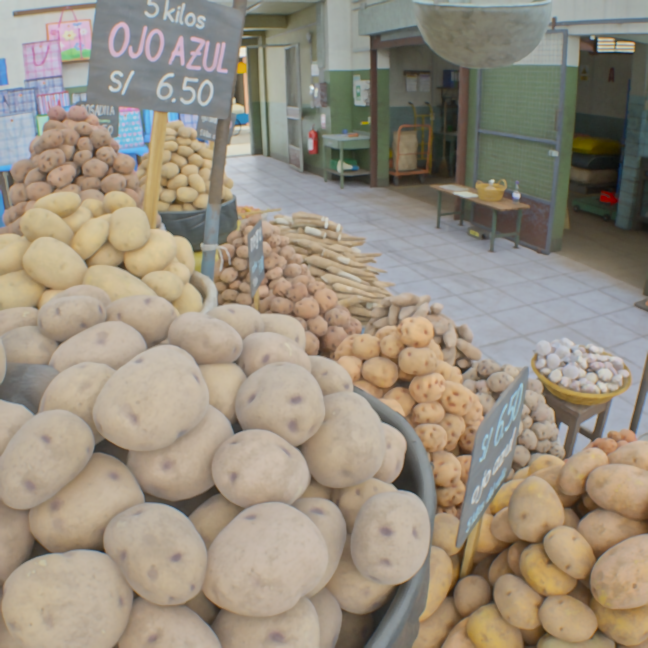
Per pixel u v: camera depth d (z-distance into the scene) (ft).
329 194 25.715
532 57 15.409
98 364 1.236
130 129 19.843
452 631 2.310
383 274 15.150
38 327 1.413
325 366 1.645
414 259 16.319
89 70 2.660
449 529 2.681
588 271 15.079
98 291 1.660
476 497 2.244
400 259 16.346
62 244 2.517
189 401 1.097
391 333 4.086
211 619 1.033
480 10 3.095
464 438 4.178
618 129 26.432
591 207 21.248
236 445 1.120
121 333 1.382
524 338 11.259
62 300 1.404
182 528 0.955
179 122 8.668
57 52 19.021
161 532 0.930
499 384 5.250
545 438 5.248
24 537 0.957
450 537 2.642
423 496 1.434
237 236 6.871
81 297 1.420
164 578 0.873
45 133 3.984
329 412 1.365
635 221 19.155
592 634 1.884
